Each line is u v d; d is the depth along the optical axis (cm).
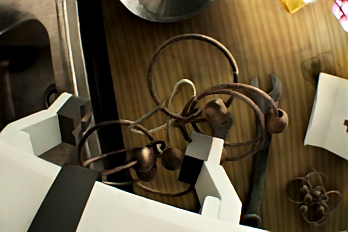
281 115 12.8
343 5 27.0
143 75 40.0
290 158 37.4
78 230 7.3
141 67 39.8
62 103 12.4
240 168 39.5
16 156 8.7
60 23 38.8
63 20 38.6
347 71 32.9
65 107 12.3
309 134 35.9
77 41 39.2
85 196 7.9
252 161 38.8
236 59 36.5
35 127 11.2
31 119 11.2
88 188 8.2
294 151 37.1
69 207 7.4
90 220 7.6
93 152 42.4
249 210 39.6
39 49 66.7
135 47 39.4
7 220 6.9
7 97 71.8
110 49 40.3
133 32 39.0
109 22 39.5
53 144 12.6
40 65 68.1
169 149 13.9
